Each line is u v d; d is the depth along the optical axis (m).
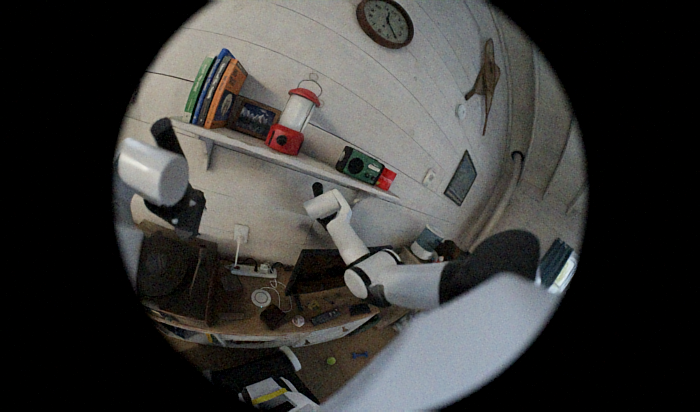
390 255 0.329
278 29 0.283
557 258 0.801
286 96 0.429
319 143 0.564
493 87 0.831
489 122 1.101
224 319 0.306
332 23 0.334
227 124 0.380
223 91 0.238
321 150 0.581
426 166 0.899
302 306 0.578
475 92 0.775
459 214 1.661
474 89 0.762
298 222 0.689
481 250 0.136
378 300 0.237
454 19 0.423
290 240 0.717
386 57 0.480
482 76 0.742
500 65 0.813
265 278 0.619
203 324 0.212
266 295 0.528
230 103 0.316
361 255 0.341
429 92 0.649
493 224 1.885
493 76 0.805
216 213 0.487
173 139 0.105
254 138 0.400
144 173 0.060
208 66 0.177
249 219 0.571
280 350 0.534
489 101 0.953
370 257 0.335
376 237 1.009
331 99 0.499
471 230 2.586
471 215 2.059
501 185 2.209
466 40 0.538
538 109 0.847
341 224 0.394
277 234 0.668
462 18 0.423
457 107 0.775
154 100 0.170
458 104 0.771
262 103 0.406
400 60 0.506
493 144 1.371
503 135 1.492
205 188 0.426
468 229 2.435
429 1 0.329
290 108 0.356
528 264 0.063
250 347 0.471
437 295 0.152
